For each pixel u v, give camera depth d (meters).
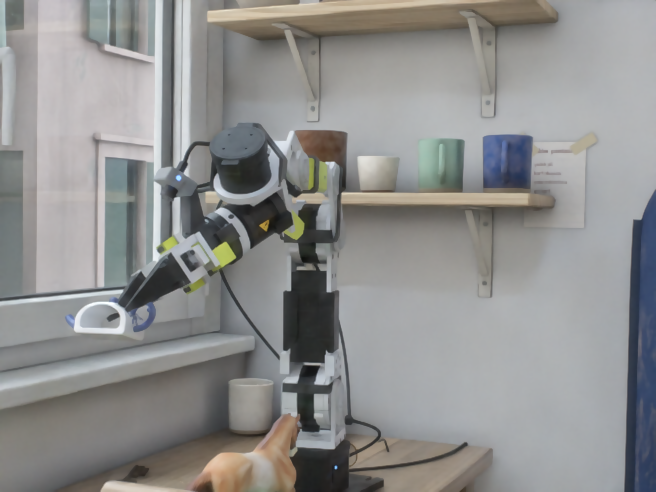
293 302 1.454
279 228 1.169
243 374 2.063
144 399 1.741
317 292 1.449
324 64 1.989
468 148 1.883
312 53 1.991
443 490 1.564
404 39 1.926
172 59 1.925
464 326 1.892
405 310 1.936
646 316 1.711
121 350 1.763
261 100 2.043
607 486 1.799
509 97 1.852
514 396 1.859
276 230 1.172
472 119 1.879
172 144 1.932
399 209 1.936
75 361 1.622
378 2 1.732
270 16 1.810
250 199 1.128
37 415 1.489
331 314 1.444
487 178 1.737
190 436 1.881
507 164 1.683
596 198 1.796
